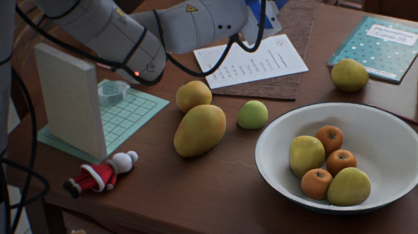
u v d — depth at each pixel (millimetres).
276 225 1537
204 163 1668
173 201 1583
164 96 1840
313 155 1596
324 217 1554
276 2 1306
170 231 1547
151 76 1159
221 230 1525
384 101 1833
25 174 1636
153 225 1555
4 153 1043
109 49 1108
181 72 1912
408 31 2042
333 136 1647
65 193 1598
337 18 2100
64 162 1666
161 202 1580
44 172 1642
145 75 1151
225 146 1709
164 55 1165
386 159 1657
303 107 1701
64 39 2042
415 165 1591
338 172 1591
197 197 1592
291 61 1939
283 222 1543
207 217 1551
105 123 1759
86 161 1669
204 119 1656
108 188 1594
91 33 1080
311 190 1550
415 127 1763
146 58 1139
